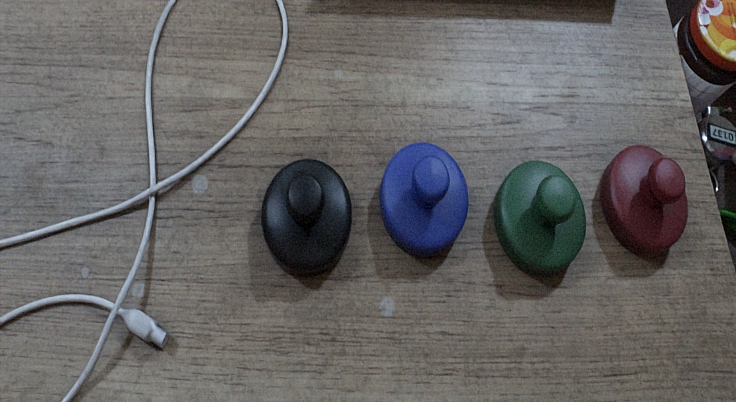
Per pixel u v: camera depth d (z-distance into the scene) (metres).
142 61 0.407
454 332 0.353
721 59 0.468
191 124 0.392
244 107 0.399
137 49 0.410
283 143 0.391
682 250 0.383
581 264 0.375
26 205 0.364
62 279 0.349
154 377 0.333
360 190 0.383
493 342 0.353
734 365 0.357
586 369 0.351
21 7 0.417
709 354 0.359
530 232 0.357
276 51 0.417
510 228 0.359
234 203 0.374
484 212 0.383
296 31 0.425
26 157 0.375
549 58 0.431
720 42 0.471
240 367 0.338
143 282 0.352
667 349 0.358
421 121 0.405
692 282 0.375
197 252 0.361
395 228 0.355
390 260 0.367
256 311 0.350
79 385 0.322
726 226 0.524
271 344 0.344
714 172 0.544
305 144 0.392
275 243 0.345
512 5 0.446
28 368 0.329
